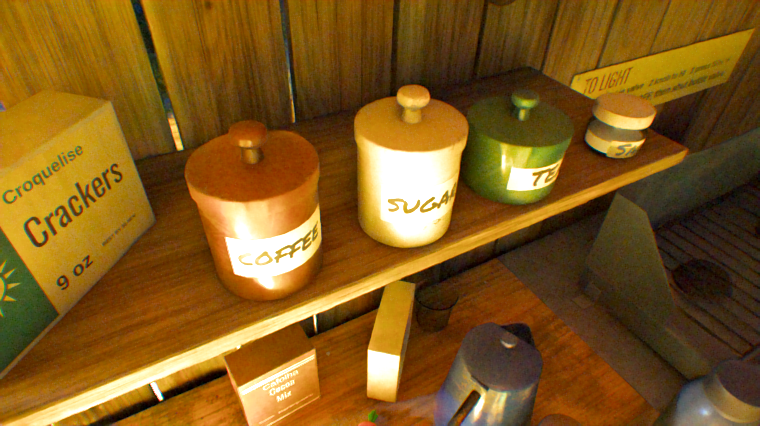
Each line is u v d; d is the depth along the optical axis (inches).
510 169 18.46
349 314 37.38
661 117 43.73
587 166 21.93
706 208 40.89
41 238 13.48
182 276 16.24
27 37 16.95
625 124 21.03
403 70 26.02
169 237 17.69
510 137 17.96
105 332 14.45
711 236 40.22
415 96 14.98
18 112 14.20
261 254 14.01
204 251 17.18
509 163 18.31
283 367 26.79
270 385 27.08
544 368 33.58
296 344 27.68
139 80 19.64
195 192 12.97
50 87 18.21
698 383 23.50
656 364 33.98
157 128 21.18
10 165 12.19
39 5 16.59
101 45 18.23
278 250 14.11
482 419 26.18
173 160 21.54
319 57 23.09
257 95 22.64
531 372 25.12
